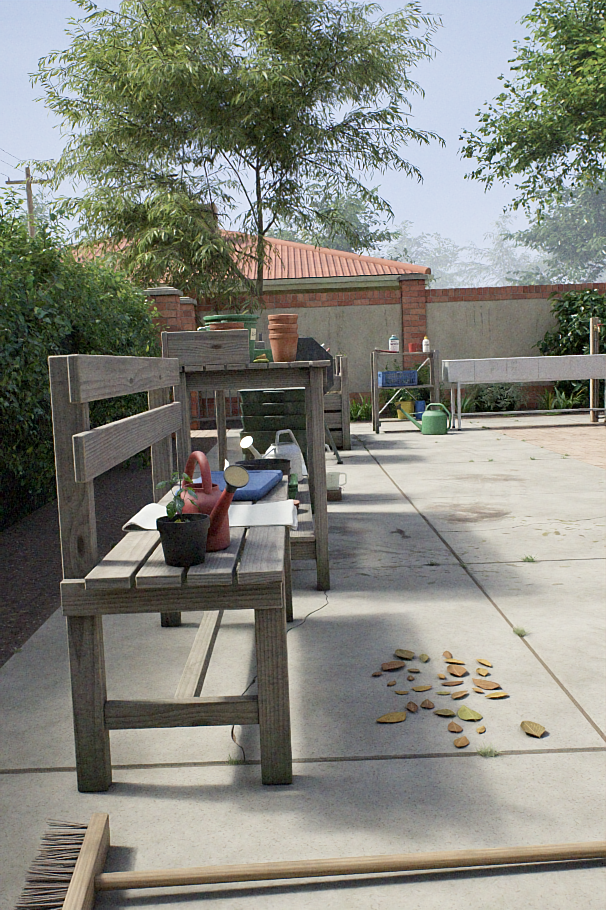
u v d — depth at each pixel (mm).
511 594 2961
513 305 12714
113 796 1665
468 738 1859
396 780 1685
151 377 2247
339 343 12763
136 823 1563
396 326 12740
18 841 1518
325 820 1548
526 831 1488
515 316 12731
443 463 6677
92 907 1304
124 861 1444
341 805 1599
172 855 1456
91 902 1297
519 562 3411
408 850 1444
